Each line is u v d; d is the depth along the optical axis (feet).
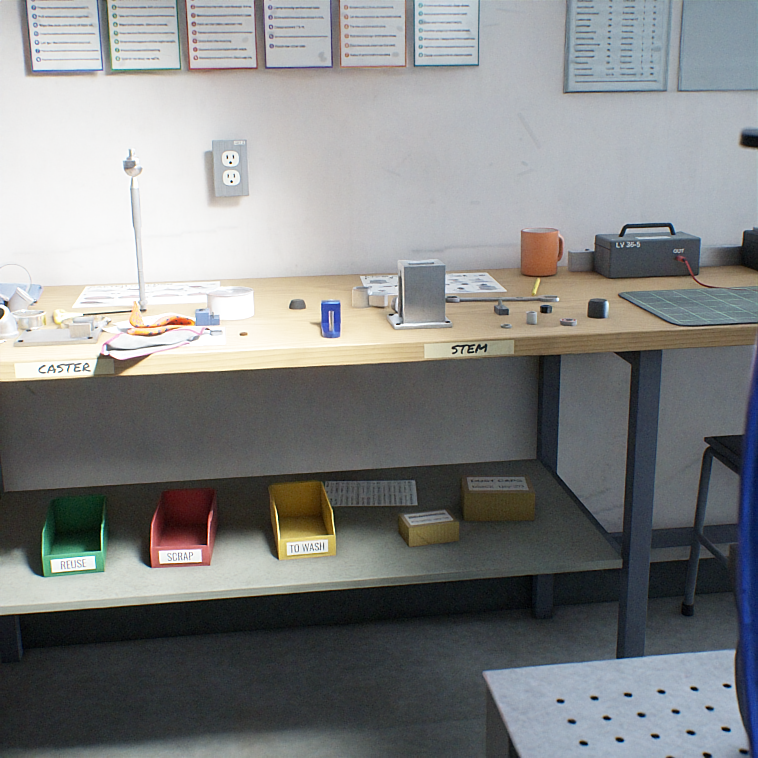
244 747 6.801
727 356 8.205
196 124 7.215
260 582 6.055
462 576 6.164
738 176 7.838
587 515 7.063
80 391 7.584
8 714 7.198
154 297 6.853
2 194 7.161
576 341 5.724
